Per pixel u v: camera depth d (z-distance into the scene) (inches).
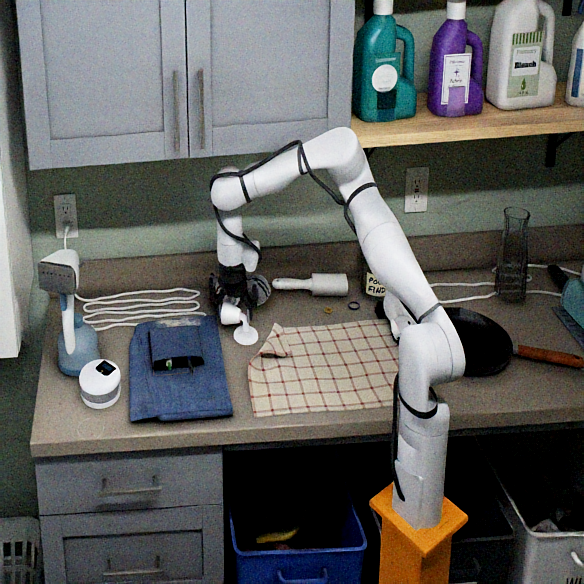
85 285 86.41
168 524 69.68
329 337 76.32
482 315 75.11
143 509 69.31
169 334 74.88
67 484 68.59
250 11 66.76
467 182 83.61
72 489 68.73
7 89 73.29
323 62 67.91
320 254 85.21
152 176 83.67
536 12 71.93
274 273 85.87
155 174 83.60
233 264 73.45
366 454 89.20
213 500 68.95
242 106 69.03
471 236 84.52
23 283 77.98
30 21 66.79
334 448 83.47
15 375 90.37
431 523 55.28
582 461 84.33
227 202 70.34
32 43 67.31
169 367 70.92
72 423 68.34
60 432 67.44
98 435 66.73
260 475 90.09
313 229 85.20
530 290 80.41
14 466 93.75
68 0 66.61
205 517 69.44
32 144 69.77
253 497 90.82
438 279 84.07
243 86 68.54
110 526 69.78
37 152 69.97
